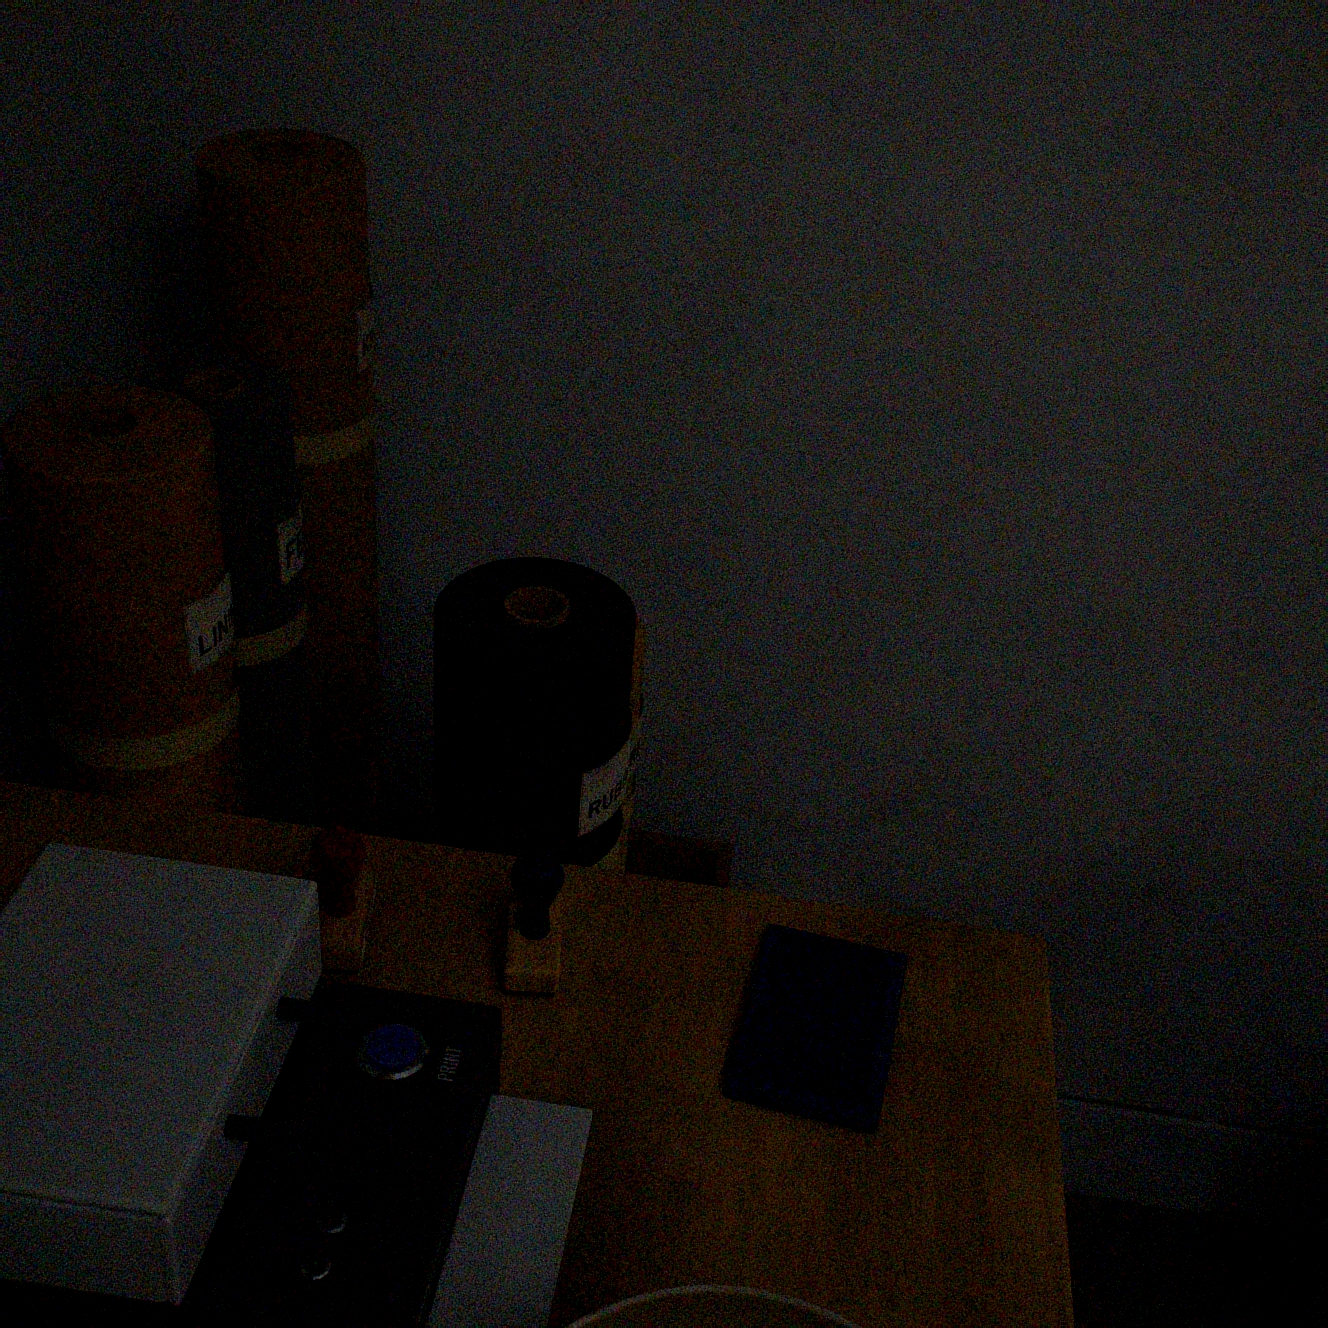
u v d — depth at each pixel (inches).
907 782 61.60
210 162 44.97
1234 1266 71.04
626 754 40.18
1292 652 56.38
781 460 54.60
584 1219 29.61
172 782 40.52
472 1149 28.18
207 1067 25.03
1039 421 52.68
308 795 50.64
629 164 49.60
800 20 46.69
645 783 63.20
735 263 50.94
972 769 60.88
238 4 48.41
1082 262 49.61
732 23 46.96
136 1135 23.98
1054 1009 67.28
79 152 46.73
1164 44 45.90
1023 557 55.56
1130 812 61.11
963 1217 30.34
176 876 28.16
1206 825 61.01
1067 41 46.15
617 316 52.42
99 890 27.76
